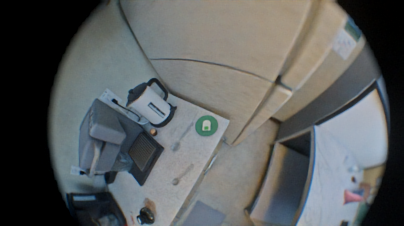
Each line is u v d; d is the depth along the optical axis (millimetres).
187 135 395
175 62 270
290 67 124
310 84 576
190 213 838
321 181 296
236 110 369
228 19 96
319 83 495
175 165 335
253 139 1286
